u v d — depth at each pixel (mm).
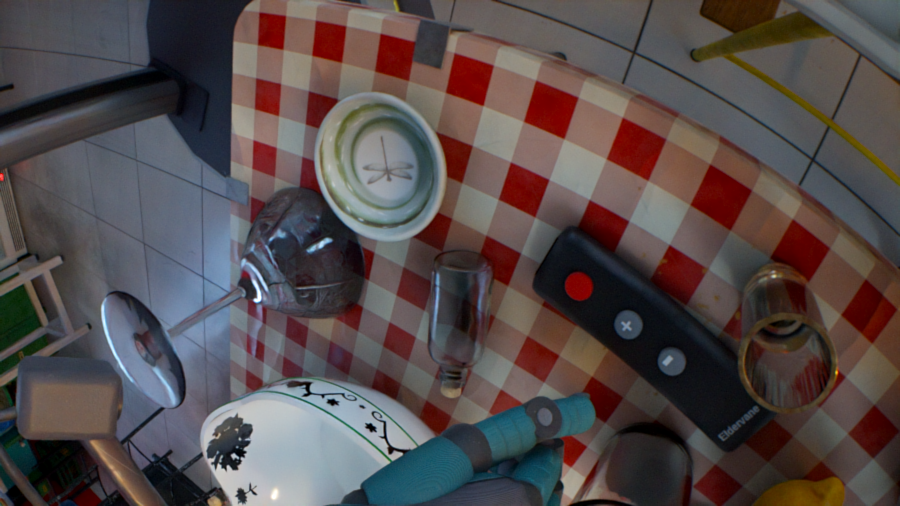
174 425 2662
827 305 164
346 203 327
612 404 295
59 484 4378
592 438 320
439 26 220
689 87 540
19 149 767
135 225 1819
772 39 196
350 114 280
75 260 2329
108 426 126
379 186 309
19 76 1689
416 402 420
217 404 2216
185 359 2172
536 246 272
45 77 1591
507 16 662
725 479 259
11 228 2434
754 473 242
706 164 176
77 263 2337
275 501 555
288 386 360
